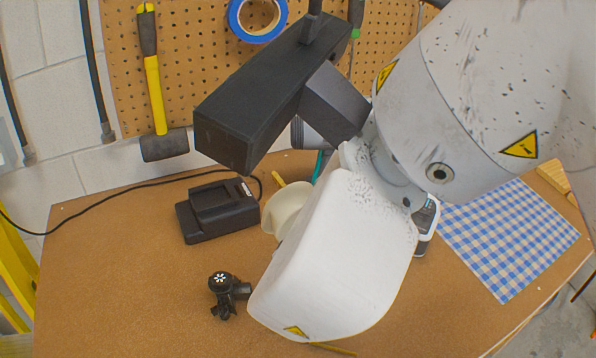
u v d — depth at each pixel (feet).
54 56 1.602
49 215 2.038
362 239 0.479
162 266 1.801
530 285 1.715
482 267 1.851
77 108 1.879
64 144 1.963
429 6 2.441
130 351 1.353
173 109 2.142
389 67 0.458
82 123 1.954
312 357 1.428
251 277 1.790
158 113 1.974
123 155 2.239
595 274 3.611
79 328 1.393
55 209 2.095
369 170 0.580
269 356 1.423
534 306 1.587
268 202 0.846
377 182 0.577
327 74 0.557
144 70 1.896
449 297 1.692
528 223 2.164
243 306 1.639
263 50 0.532
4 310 2.015
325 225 0.462
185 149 2.135
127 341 1.394
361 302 0.449
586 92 0.231
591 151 0.252
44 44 1.520
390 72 0.449
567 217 2.220
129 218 2.089
